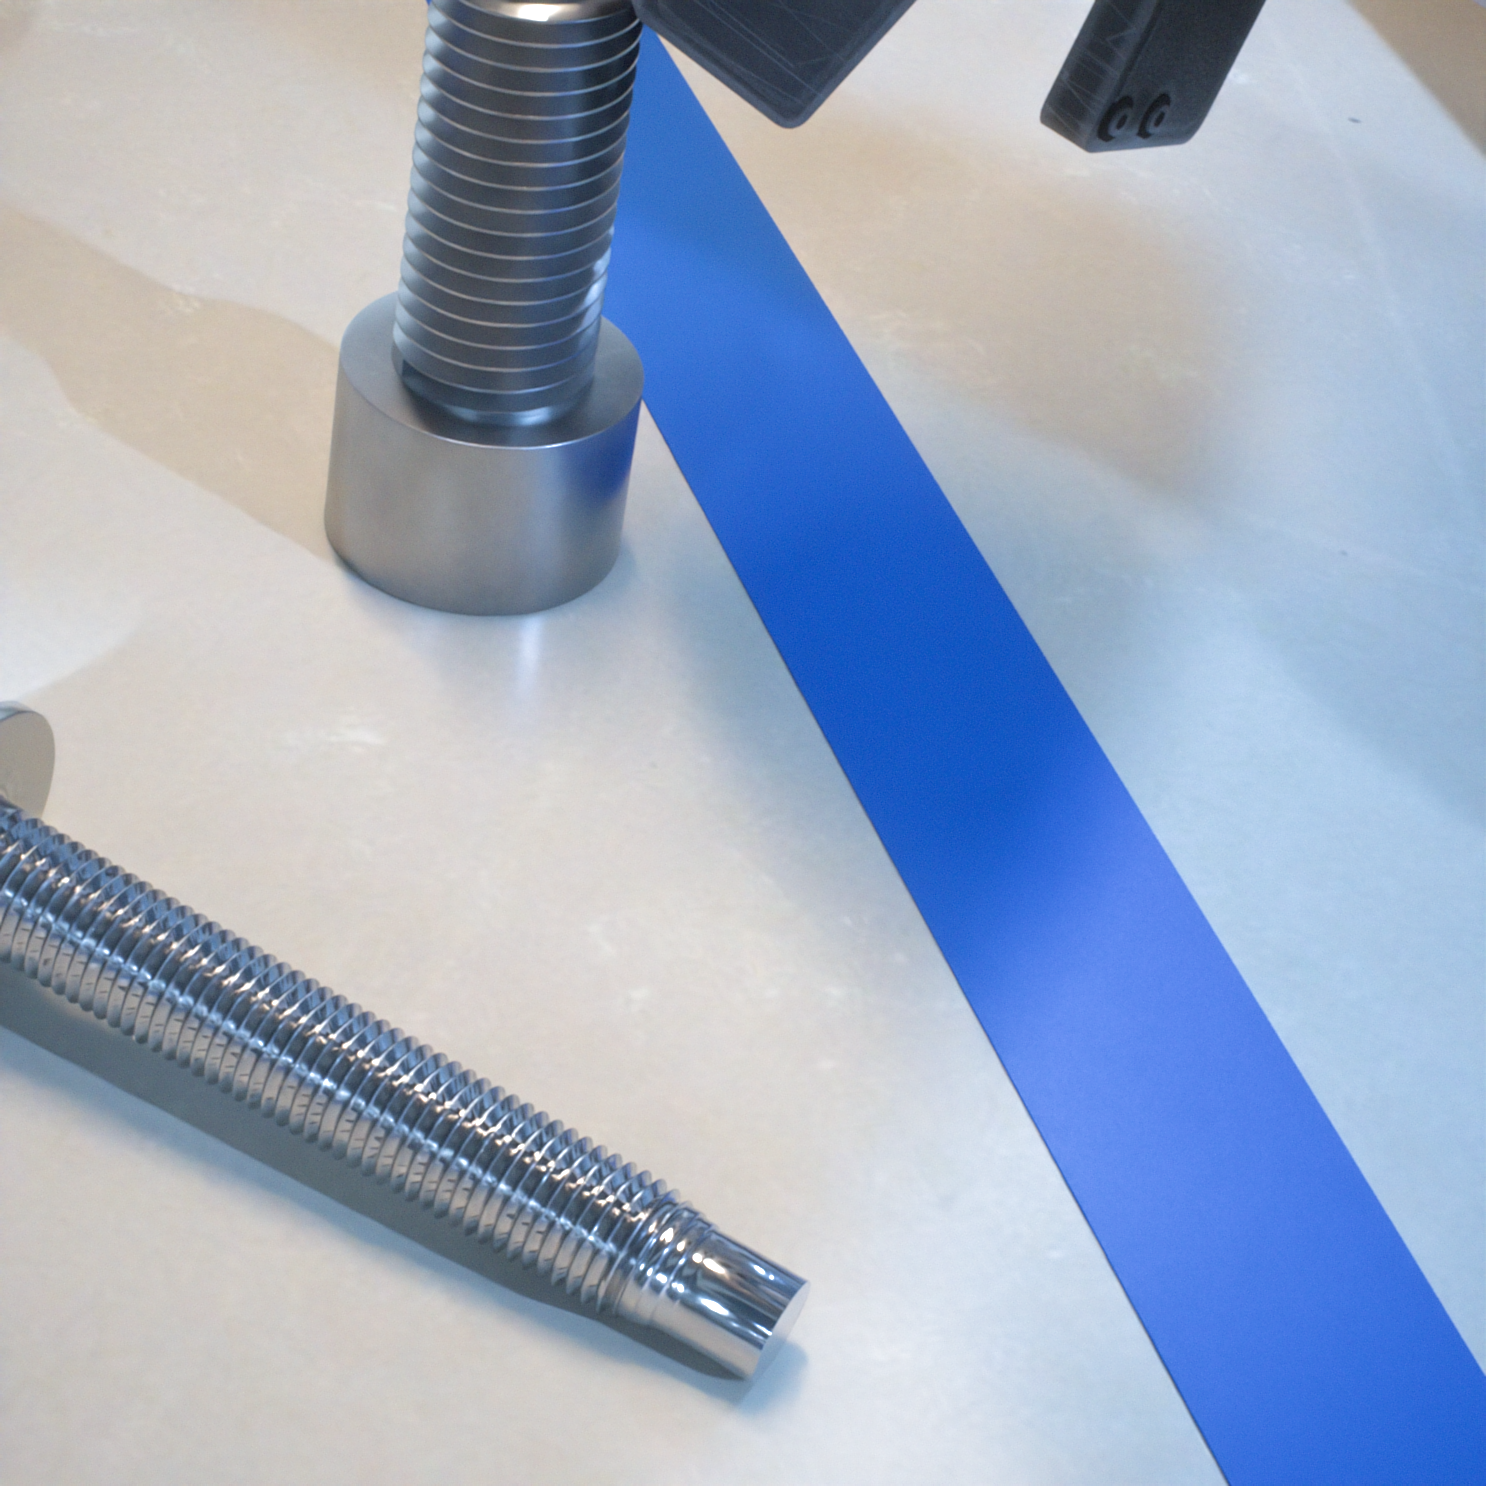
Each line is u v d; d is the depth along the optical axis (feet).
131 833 1.174
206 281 1.414
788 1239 1.080
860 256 1.489
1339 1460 1.041
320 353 1.388
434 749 1.224
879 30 1.156
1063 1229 1.097
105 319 1.386
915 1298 1.069
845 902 1.194
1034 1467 1.026
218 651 1.248
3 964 1.121
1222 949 1.200
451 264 1.223
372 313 1.289
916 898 1.199
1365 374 1.474
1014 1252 1.087
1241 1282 1.089
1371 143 1.618
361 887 1.169
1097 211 1.541
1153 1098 1.143
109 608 1.257
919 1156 1.112
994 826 1.231
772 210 1.506
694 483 1.355
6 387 1.345
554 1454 1.007
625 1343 1.041
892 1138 1.117
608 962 1.158
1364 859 1.245
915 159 1.553
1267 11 1.699
